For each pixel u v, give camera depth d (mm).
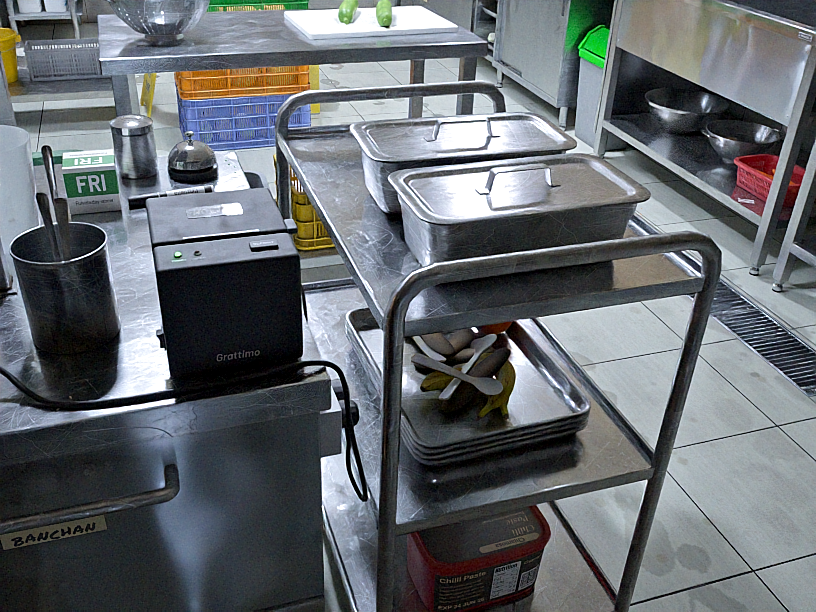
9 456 830
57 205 815
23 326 979
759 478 2042
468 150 1190
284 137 1478
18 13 5220
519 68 4549
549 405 1316
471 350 1412
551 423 1253
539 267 952
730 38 2898
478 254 1023
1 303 1021
